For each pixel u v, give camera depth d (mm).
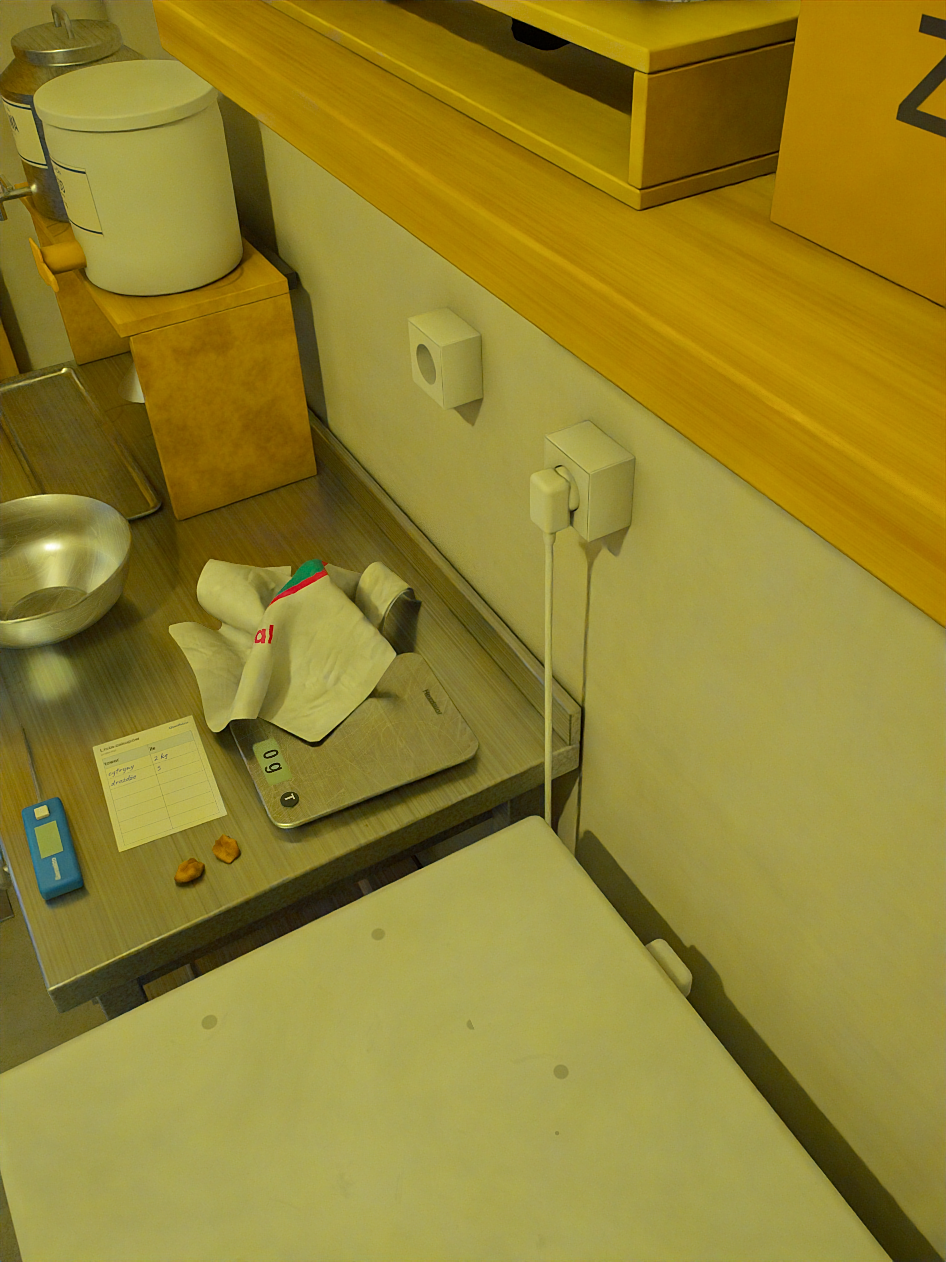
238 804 1121
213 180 1293
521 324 968
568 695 1145
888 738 736
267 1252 825
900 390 246
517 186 340
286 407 1458
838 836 826
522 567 1147
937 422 236
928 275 273
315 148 422
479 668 1251
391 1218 839
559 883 1050
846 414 240
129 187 1243
